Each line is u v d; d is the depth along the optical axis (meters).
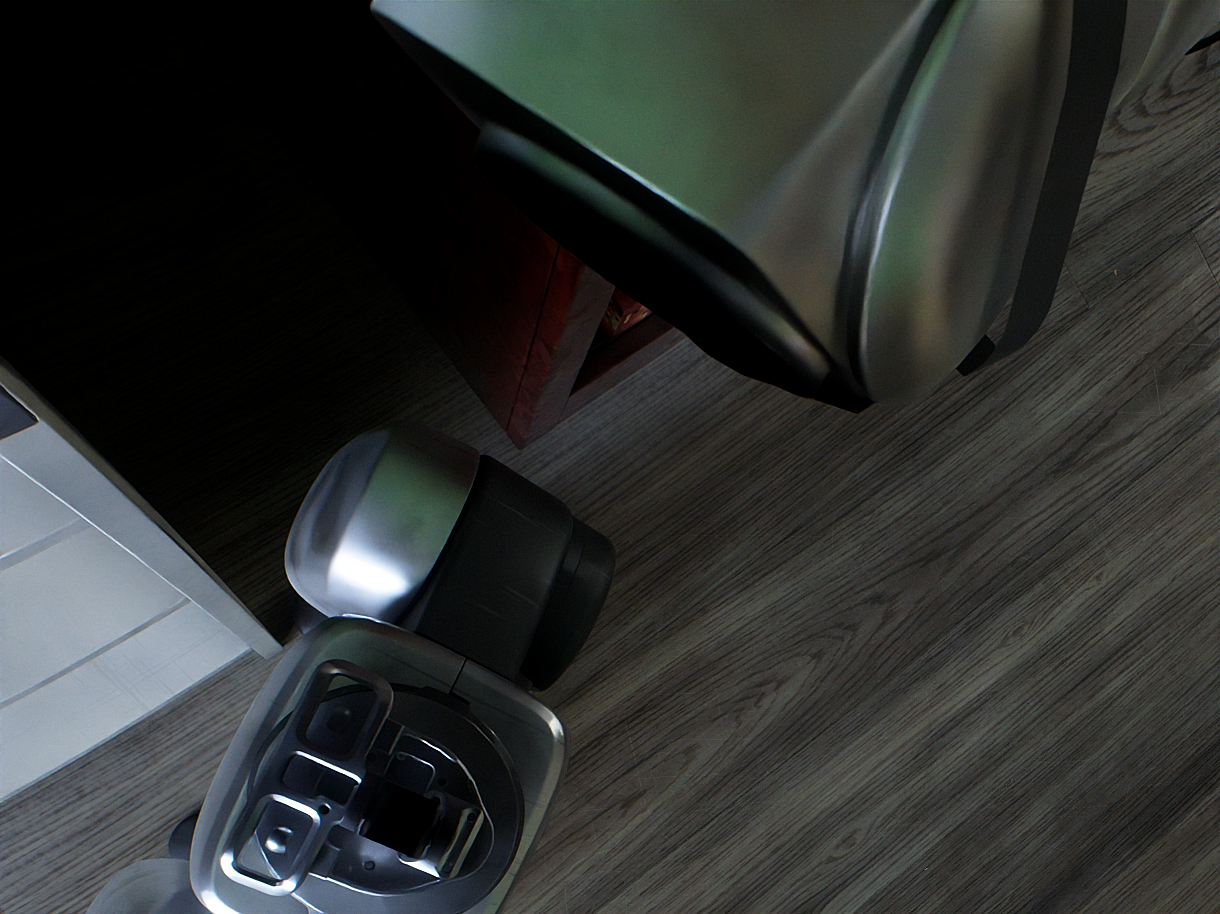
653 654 1.258
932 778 1.393
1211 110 1.440
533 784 0.499
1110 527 1.448
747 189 0.156
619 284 0.217
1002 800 1.431
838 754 1.346
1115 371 1.428
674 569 1.257
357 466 0.541
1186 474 1.480
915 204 0.174
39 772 0.976
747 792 1.311
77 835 1.088
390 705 0.421
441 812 0.414
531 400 1.039
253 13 0.933
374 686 0.422
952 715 1.395
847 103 0.160
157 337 1.077
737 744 1.301
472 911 0.496
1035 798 1.448
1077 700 1.455
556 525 0.555
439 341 1.142
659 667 1.262
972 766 1.411
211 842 0.460
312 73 0.917
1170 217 1.434
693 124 0.156
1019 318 0.215
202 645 1.006
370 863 0.437
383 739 0.422
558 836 1.241
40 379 1.054
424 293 1.072
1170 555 1.483
